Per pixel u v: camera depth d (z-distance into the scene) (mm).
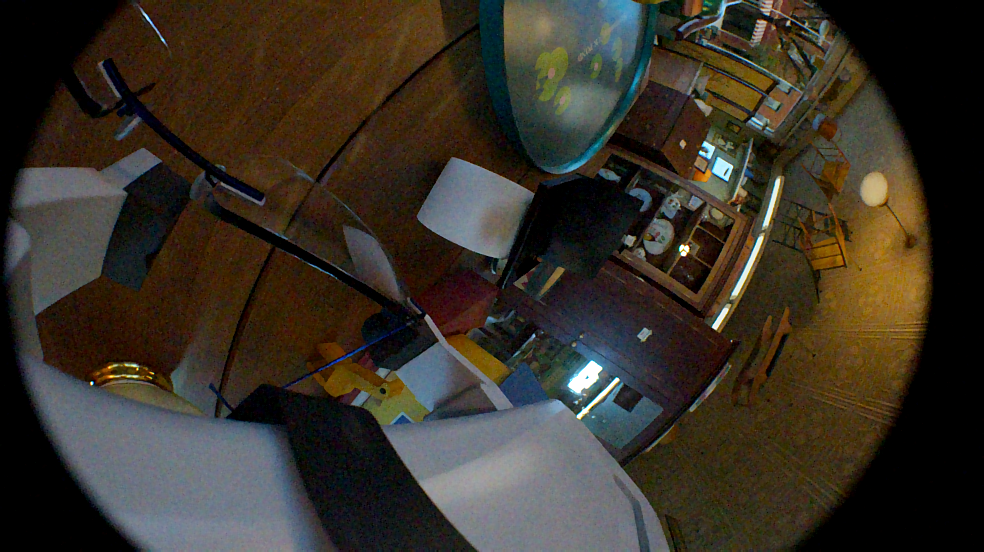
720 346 1152
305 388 236
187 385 113
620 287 1469
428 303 290
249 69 61
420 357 75
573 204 200
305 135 103
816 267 1058
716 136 3452
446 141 176
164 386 88
